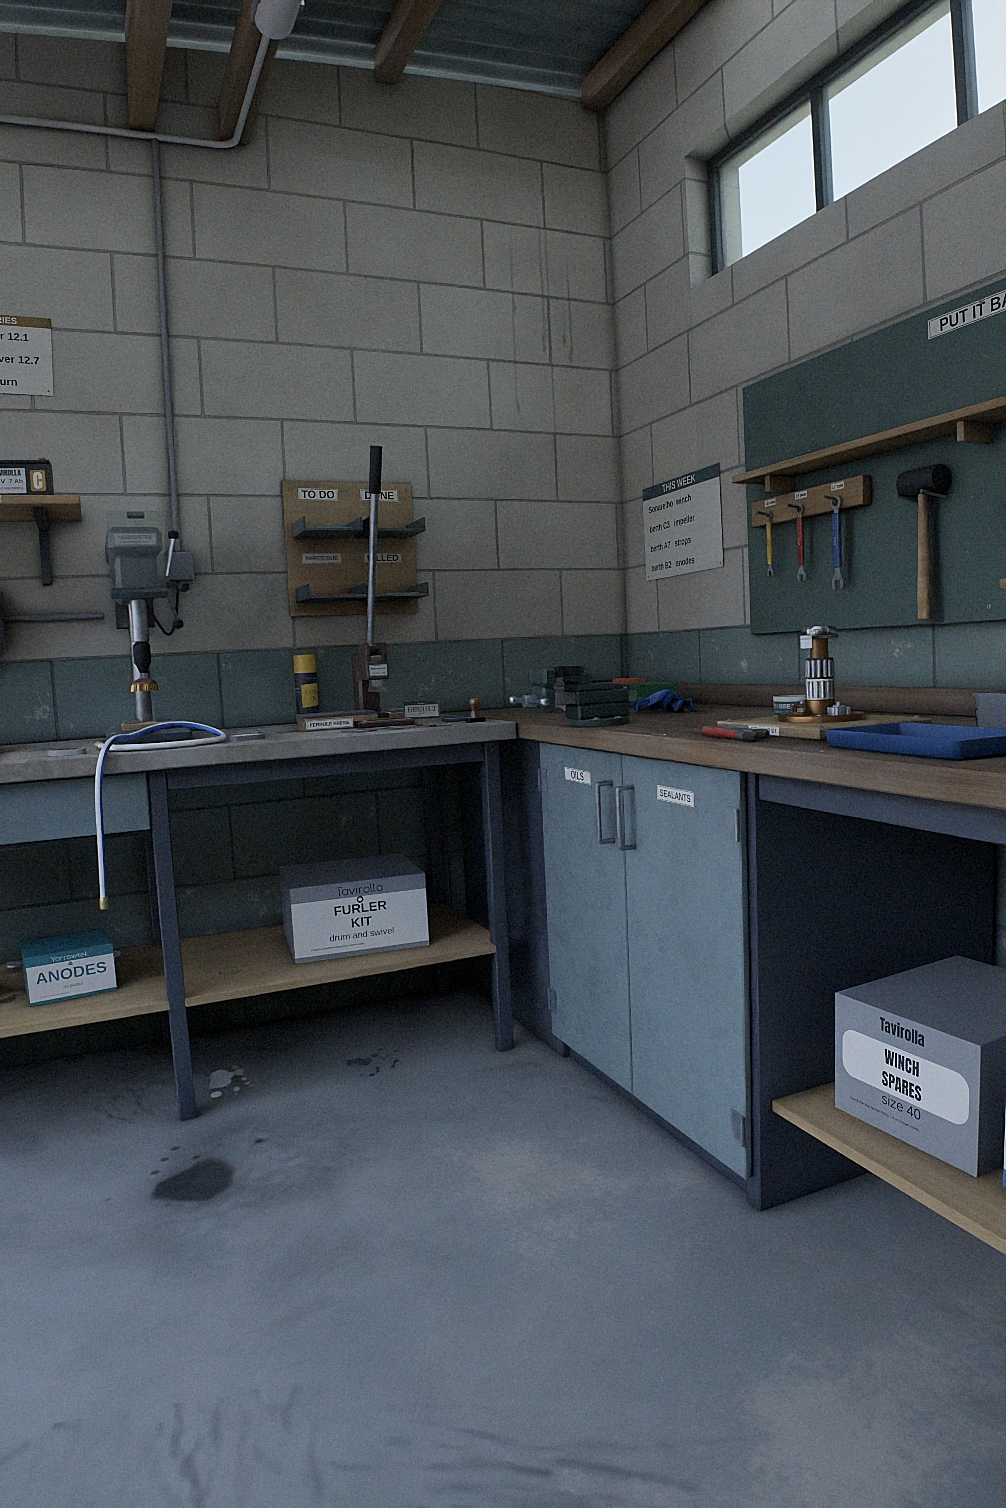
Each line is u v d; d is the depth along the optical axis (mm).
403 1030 2759
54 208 2495
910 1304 1482
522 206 3042
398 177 2872
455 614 3039
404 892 2541
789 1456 1204
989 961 1980
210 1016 2804
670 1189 1866
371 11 2641
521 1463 1220
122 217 2566
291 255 2759
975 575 1952
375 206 2850
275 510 2791
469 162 2960
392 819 2996
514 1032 2707
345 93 2789
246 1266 1674
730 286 2627
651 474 3077
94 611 2609
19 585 2527
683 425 2892
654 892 1994
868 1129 1628
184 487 2684
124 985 2340
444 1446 1254
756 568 2602
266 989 2308
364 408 2878
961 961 1815
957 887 1925
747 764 1627
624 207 3082
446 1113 2236
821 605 2381
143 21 2103
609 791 2137
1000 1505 1098
